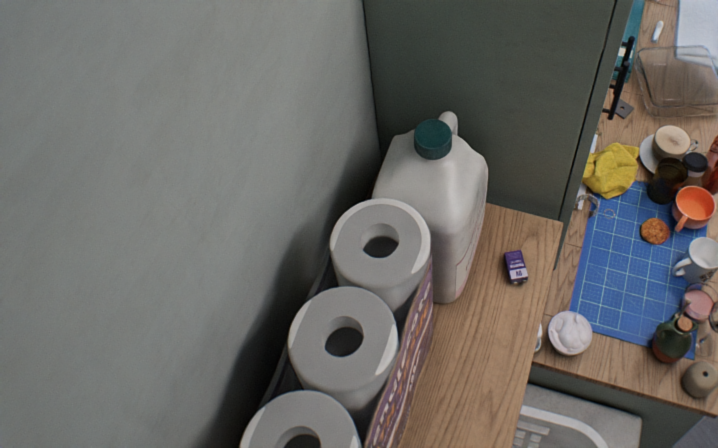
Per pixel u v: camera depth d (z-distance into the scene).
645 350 1.714
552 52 0.896
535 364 1.705
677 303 1.780
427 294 0.843
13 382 0.447
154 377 0.623
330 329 0.751
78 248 0.478
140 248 0.552
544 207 1.178
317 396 0.692
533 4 0.843
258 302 0.820
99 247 0.501
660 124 2.102
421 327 0.872
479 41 0.918
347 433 0.673
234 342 0.779
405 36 0.950
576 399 1.784
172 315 0.628
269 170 0.760
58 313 0.474
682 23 2.335
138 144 0.517
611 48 0.866
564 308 1.771
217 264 0.691
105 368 0.544
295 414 0.682
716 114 2.127
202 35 0.566
